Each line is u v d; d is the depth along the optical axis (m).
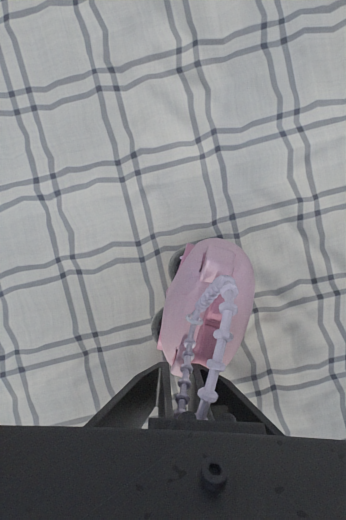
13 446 0.075
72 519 0.065
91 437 0.077
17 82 0.220
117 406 0.126
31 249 0.229
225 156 0.222
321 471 0.075
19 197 0.226
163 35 0.217
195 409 0.130
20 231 0.228
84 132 0.222
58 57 0.219
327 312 0.229
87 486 0.070
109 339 0.233
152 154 0.223
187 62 0.218
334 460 0.077
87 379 0.235
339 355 0.231
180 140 0.222
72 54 0.218
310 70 0.217
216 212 0.225
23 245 0.229
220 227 0.226
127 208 0.226
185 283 0.175
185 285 0.174
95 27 0.217
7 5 0.217
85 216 0.226
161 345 0.191
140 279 0.229
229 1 0.215
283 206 0.224
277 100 0.219
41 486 0.069
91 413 0.237
